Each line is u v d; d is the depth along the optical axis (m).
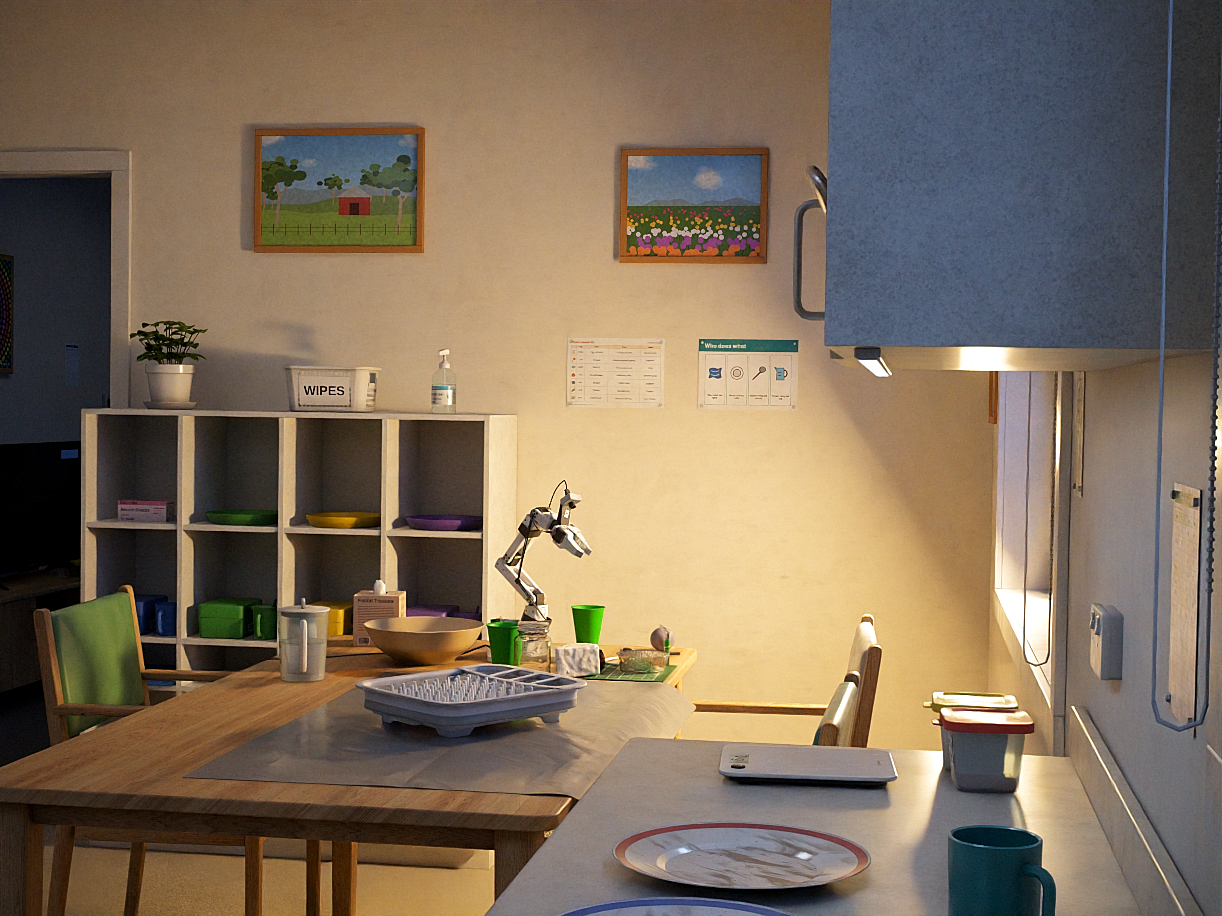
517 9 5.341
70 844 3.991
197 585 5.304
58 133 5.594
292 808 2.654
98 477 5.308
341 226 5.440
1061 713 2.694
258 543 5.508
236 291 5.514
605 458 5.341
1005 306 1.402
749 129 5.239
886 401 5.199
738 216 5.240
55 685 3.972
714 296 5.272
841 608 5.239
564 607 5.376
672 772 2.247
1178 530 1.602
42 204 8.543
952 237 1.407
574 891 1.699
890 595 5.215
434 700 3.213
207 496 5.365
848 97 1.416
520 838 2.634
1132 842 1.718
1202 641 1.471
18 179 8.309
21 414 8.383
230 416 5.149
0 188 8.147
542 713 3.267
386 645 3.992
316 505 5.418
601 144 5.313
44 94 5.598
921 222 1.410
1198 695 1.486
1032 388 4.506
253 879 3.943
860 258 1.419
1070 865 1.823
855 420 5.215
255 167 5.469
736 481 5.278
